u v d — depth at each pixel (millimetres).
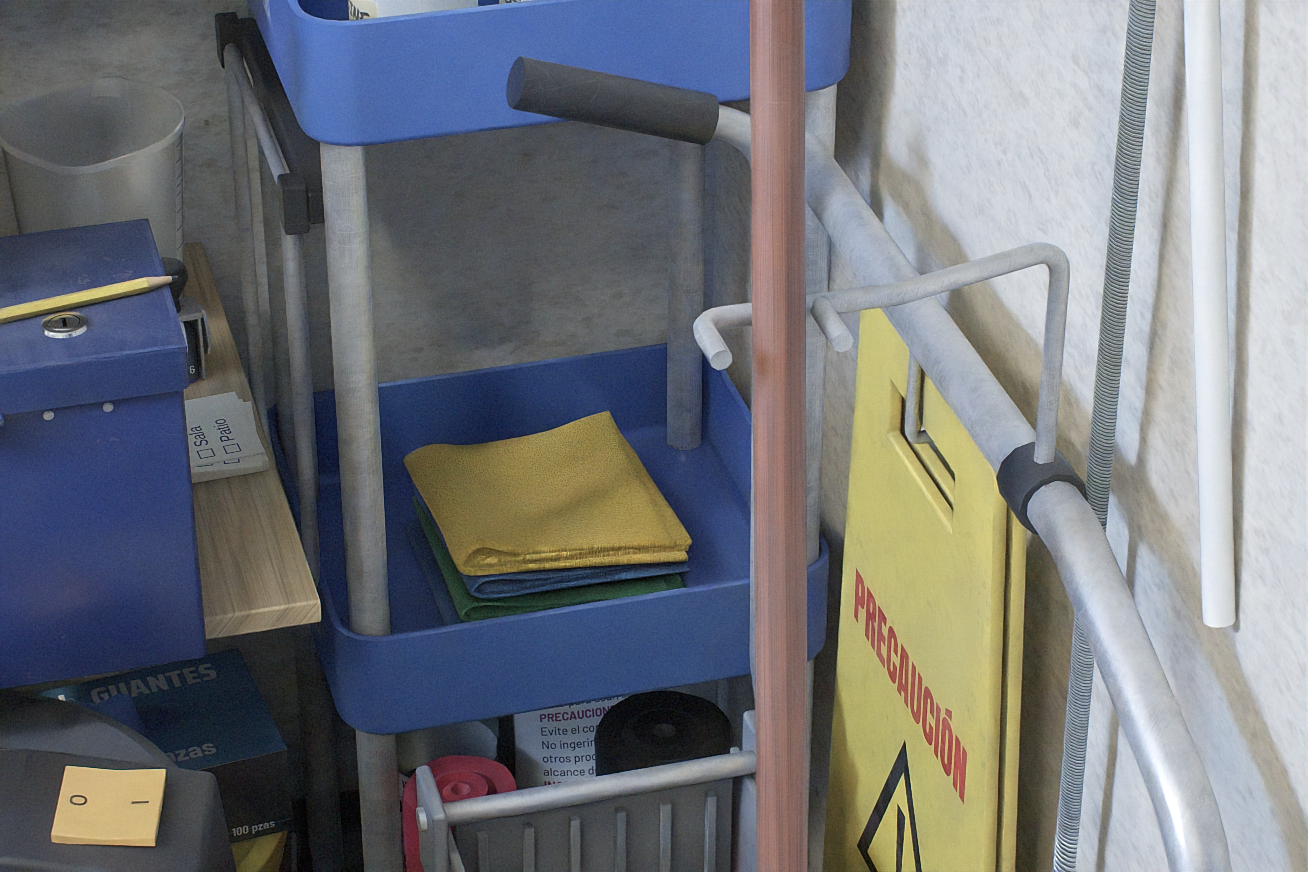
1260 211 1288
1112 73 1420
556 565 1912
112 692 2061
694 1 1649
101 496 1565
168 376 1535
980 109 1596
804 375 1296
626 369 2110
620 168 2103
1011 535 1518
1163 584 1449
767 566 1312
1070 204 1494
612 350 2103
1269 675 1346
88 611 1599
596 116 1580
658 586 1948
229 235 2046
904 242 1747
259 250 2058
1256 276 1301
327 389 2129
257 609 1674
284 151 1744
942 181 1670
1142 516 1462
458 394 2083
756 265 1282
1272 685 1344
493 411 2098
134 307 1563
